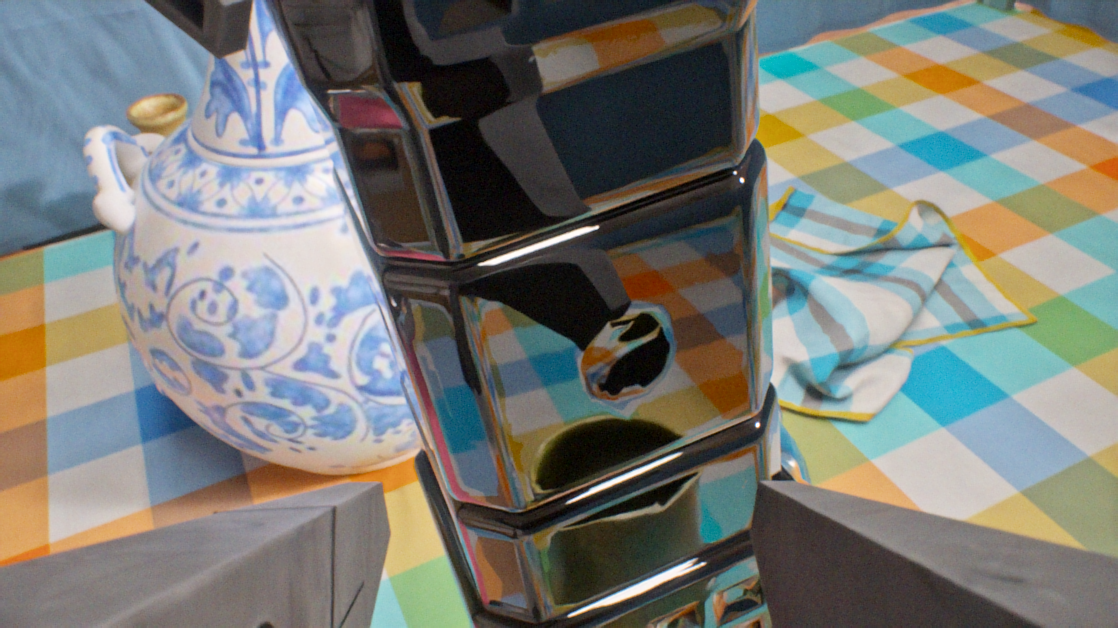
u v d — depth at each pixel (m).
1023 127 0.744
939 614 0.062
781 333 0.528
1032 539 0.075
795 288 0.543
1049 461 0.460
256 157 0.374
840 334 0.496
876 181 0.688
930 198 0.665
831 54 0.884
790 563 0.104
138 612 0.053
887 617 0.072
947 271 0.591
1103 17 0.877
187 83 0.660
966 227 0.632
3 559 0.447
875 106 0.789
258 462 0.490
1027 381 0.507
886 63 0.860
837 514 0.090
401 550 0.438
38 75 0.624
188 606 0.060
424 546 0.439
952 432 0.479
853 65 0.861
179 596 0.059
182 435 0.510
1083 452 0.463
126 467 0.492
